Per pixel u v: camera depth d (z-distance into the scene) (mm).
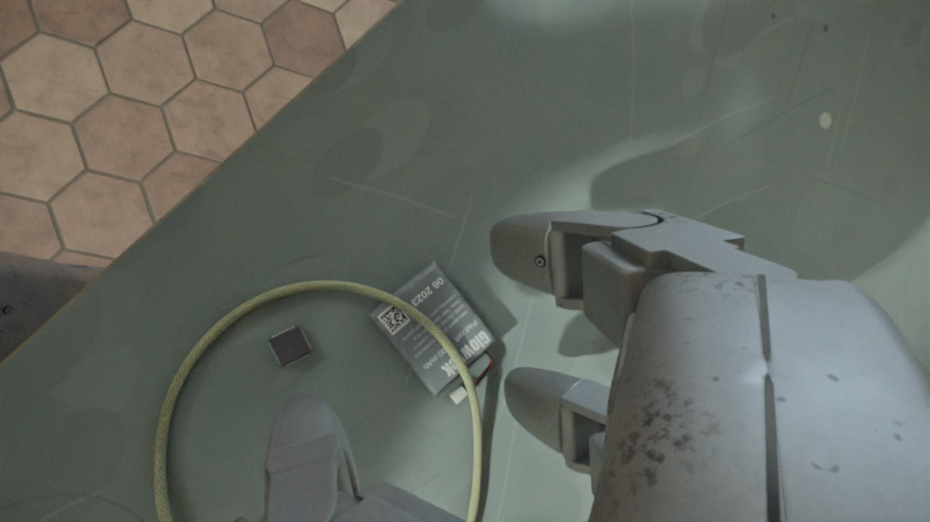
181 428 168
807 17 269
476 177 206
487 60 210
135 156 952
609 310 108
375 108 194
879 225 278
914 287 285
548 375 166
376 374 189
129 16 960
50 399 158
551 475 209
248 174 179
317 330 183
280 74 1040
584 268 120
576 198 220
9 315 359
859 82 279
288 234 182
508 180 210
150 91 965
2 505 153
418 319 182
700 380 54
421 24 201
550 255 137
